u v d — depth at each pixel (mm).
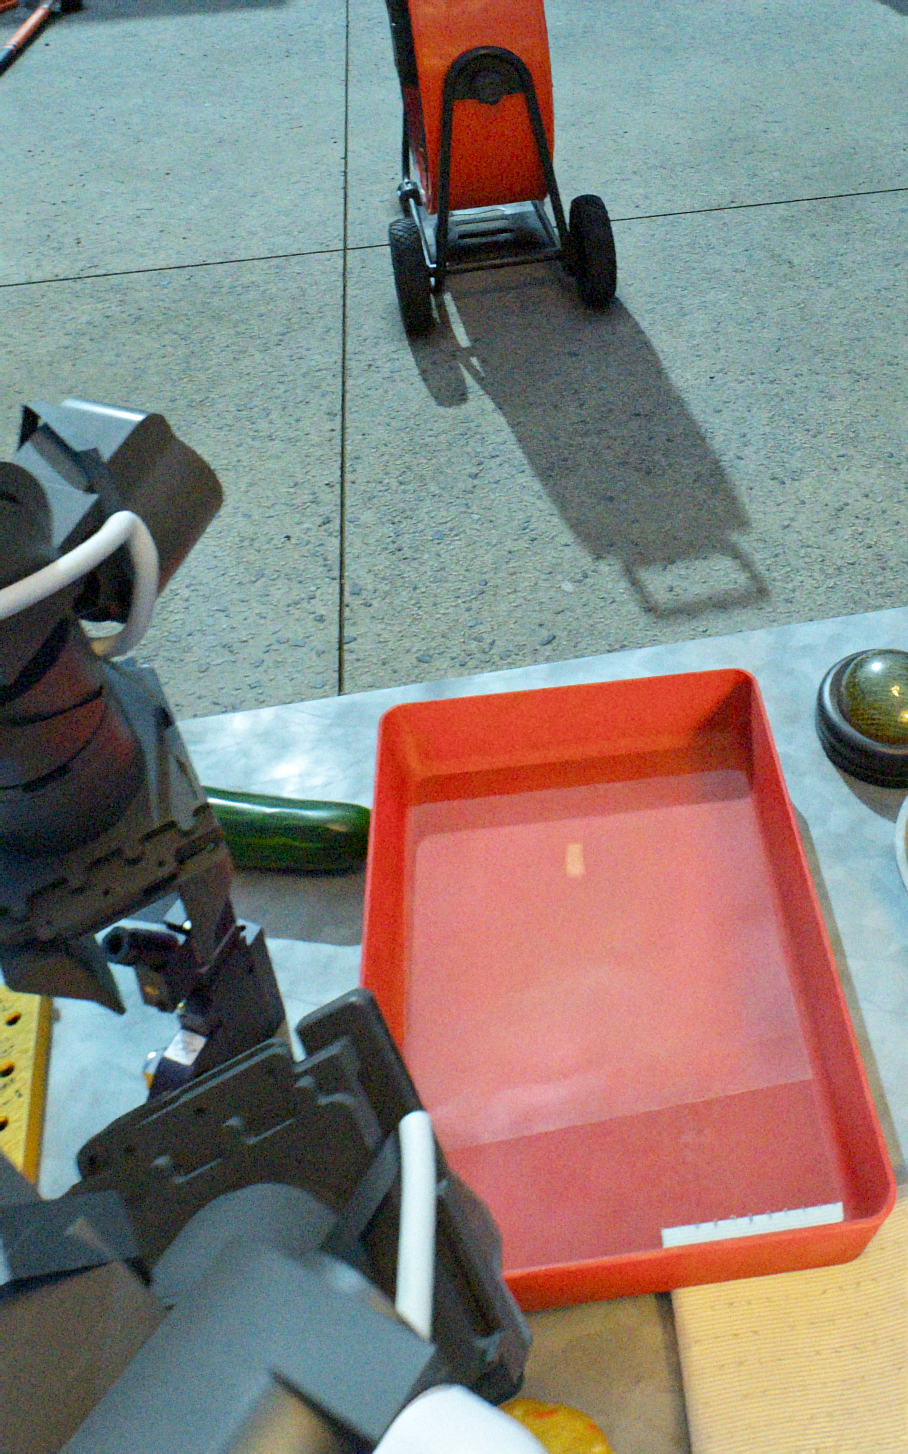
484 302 2496
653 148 3133
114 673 514
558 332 2390
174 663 1686
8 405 2226
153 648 1710
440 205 2292
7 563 368
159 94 3558
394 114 3378
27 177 3084
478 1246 327
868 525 1888
